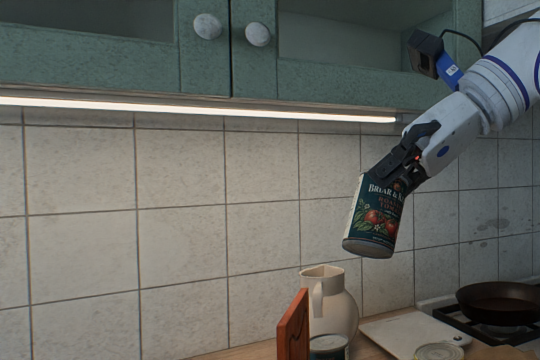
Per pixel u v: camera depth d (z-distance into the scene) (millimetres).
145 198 837
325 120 1031
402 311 1144
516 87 597
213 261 906
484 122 604
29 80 520
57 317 768
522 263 1419
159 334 855
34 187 748
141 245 835
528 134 1423
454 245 1260
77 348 784
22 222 740
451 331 963
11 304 734
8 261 731
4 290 729
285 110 742
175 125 863
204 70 623
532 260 1446
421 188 1192
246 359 876
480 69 604
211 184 901
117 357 818
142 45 581
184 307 878
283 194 983
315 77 714
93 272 795
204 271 897
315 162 1023
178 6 604
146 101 631
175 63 603
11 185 731
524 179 1416
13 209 733
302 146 1005
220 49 634
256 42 634
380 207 556
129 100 619
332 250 1051
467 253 1288
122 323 821
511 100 598
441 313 1127
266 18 669
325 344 709
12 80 511
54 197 763
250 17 656
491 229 1340
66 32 541
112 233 810
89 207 790
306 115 765
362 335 991
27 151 742
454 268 1262
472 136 628
